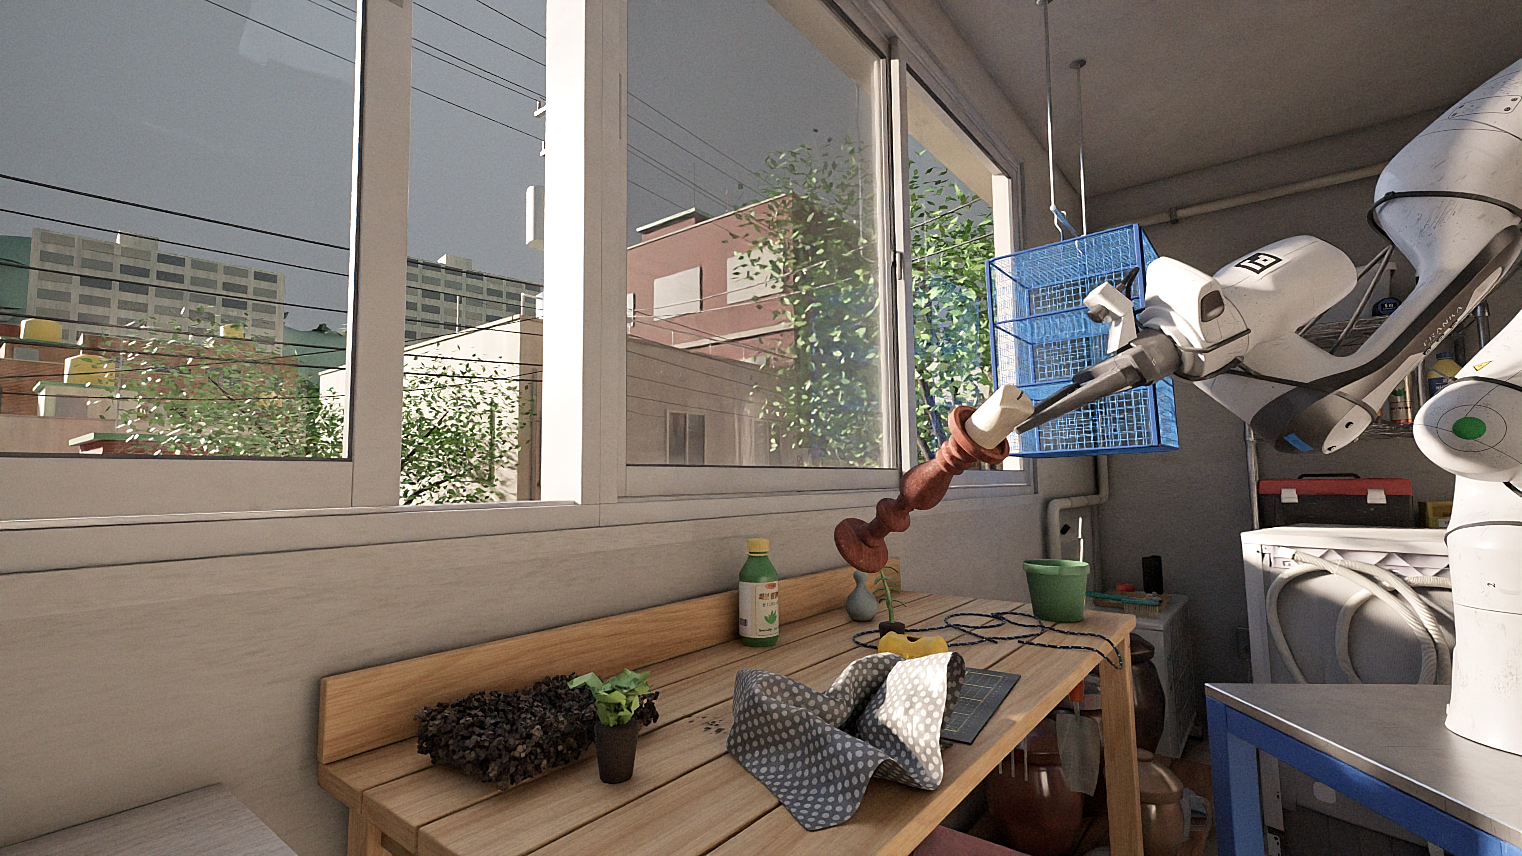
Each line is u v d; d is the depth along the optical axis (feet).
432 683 2.115
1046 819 4.911
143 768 1.677
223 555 1.859
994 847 3.839
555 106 3.079
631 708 1.766
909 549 5.084
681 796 1.653
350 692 1.934
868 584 4.324
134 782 1.663
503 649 2.309
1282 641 5.908
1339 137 8.727
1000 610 3.927
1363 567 5.520
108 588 1.645
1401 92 7.824
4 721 1.508
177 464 1.810
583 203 2.904
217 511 1.871
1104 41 6.789
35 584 1.554
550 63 3.124
